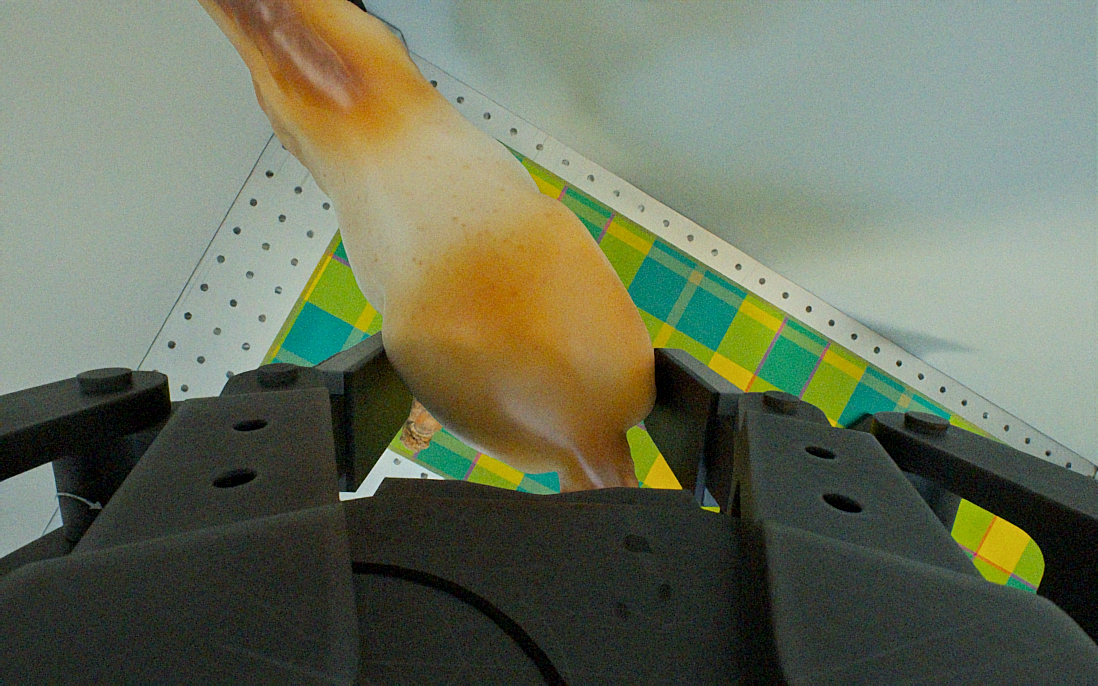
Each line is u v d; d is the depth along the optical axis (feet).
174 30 0.783
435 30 0.994
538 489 1.212
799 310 1.261
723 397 0.246
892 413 0.221
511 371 0.256
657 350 0.348
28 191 0.706
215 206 1.081
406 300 0.260
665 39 0.672
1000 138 0.542
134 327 1.044
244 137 1.053
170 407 0.196
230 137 1.015
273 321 1.147
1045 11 0.407
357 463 0.248
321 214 1.150
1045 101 0.477
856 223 0.849
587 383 0.266
